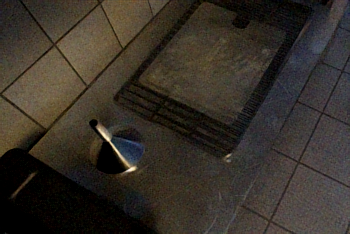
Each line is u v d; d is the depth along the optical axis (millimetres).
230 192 601
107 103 685
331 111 930
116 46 789
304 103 941
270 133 664
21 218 498
